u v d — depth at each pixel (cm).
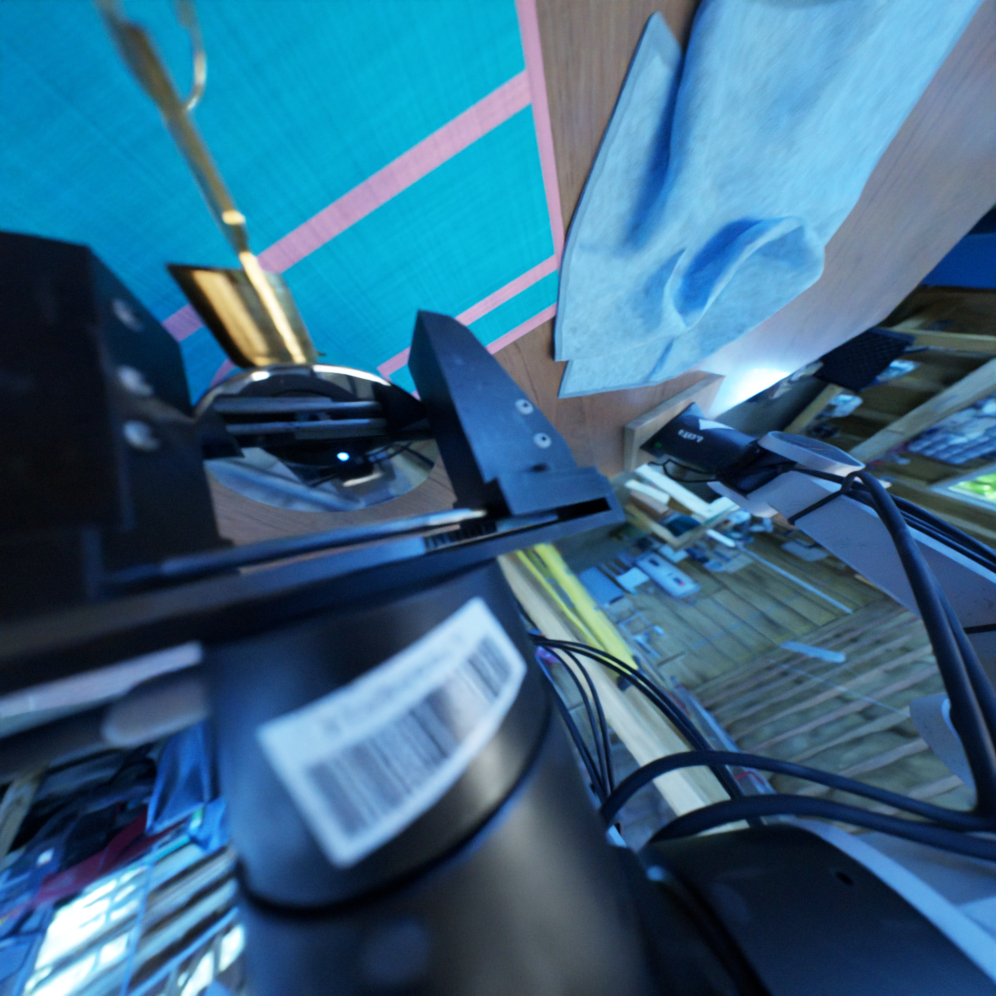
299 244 10.4
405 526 5.8
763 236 15.6
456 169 10.5
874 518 19.6
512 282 14.6
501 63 9.1
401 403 8.3
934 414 185.1
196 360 11.8
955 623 9.2
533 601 133.7
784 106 12.7
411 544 5.4
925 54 14.3
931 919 5.5
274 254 10.3
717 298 19.8
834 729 256.7
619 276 15.6
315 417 7.5
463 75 9.0
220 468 7.4
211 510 6.0
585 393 24.4
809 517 23.4
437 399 7.8
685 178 12.2
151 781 224.9
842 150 16.6
